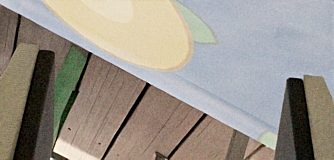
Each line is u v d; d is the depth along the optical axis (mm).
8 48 2691
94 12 323
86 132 3037
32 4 338
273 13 273
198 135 2652
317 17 265
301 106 102
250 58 303
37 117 96
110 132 2941
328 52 279
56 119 2466
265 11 274
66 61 2460
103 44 342
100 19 325
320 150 94
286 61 295
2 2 347
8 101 96
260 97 325
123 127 2859
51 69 103
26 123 95
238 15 283
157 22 309
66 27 342
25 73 101
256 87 320
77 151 3249
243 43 296
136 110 2683
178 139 2741
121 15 316
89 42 345
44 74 102
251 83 319
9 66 101
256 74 311
